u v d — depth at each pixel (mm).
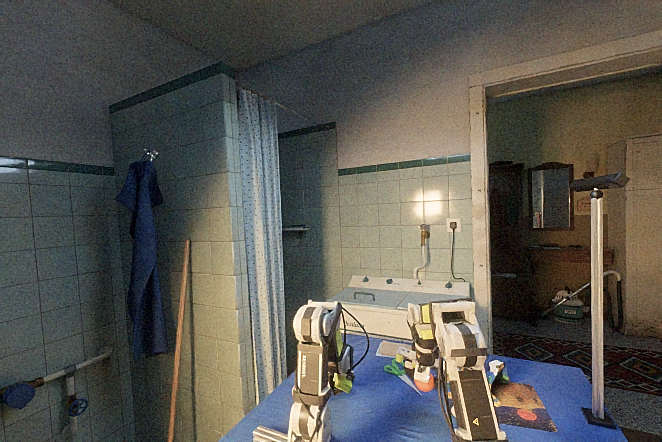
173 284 1504
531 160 3526
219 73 1268
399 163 1963
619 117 3144
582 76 1633
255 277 1452
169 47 2011
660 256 2716
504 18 1648
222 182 1299
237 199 1325
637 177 2755
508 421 841
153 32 1915
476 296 1789
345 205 2165
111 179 1677
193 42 2116
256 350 1455
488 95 1848
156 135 1493
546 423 827
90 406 1567
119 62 1732
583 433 786
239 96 1392
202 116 1331
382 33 1967
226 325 1344
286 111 2360
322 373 659
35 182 1393
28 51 1385
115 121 1655
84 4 1584
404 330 1547
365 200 2090
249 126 1412
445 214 1849
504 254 3699
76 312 1522
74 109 1536
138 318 1449
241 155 1431
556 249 3216
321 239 2277
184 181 1416
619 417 1800
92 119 1606
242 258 1345
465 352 545
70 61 1525
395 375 1105
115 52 1714
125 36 1764
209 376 1420
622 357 2474
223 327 1353
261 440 798
